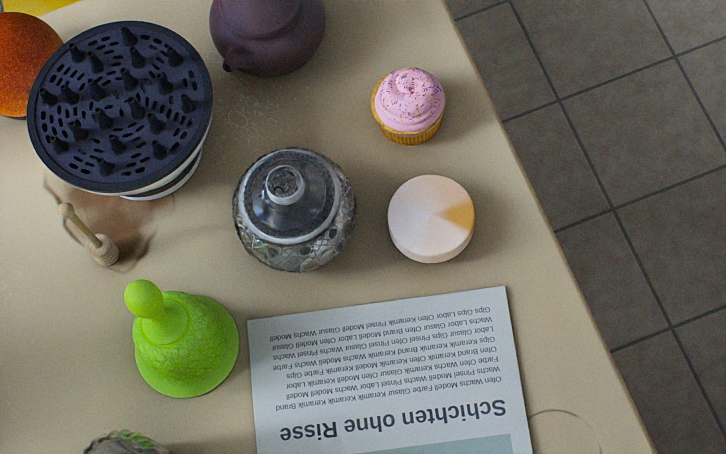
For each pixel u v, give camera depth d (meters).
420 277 0.910
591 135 1.754
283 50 0.930
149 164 0.870
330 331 0.897
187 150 0.869
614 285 1.668
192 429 0.882
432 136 0.953
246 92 0.982
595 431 0.856
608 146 1.746
